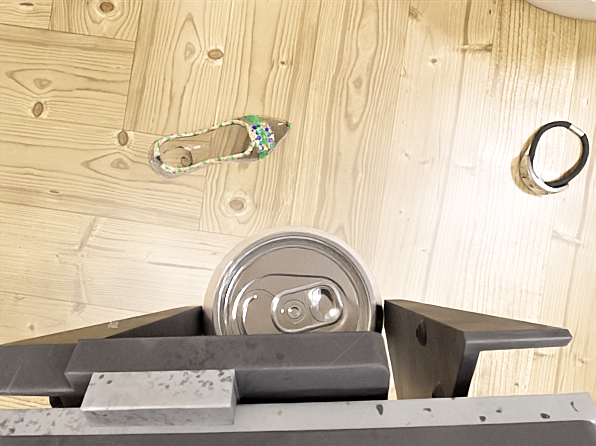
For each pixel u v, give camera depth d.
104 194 0.494
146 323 0.123
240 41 0.494
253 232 0.497
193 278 0.496
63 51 0.491
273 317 0.172
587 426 0.074
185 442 0.075
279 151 0.496
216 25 0.494
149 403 0.075
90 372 0.080
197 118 0.494
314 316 0.173
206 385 0.077
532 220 0.502
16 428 0.078
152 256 0.495
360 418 0.078
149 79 0.493
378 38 0.497
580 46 0.500
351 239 0.499
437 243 0.500
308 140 0.497
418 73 0.498
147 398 0.076
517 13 0.499
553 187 0.489
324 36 0.496
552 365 0.504
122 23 0.492
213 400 0.075
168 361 0.081
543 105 0.501
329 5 0.495
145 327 0.121
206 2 0.493
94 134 0.493
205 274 0.497
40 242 0.493
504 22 0.499
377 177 0.498
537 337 0.088
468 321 0.105
